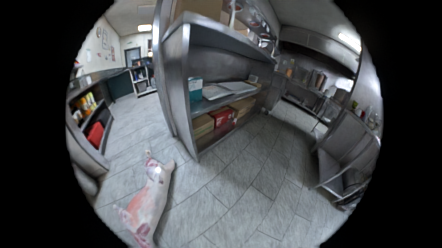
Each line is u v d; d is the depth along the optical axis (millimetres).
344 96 477
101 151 361
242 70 1242
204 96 637
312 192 443
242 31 3054
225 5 351
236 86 919
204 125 821
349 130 378
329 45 702
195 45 575
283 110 2045
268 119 1568
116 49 1153
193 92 520
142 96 1790
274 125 1431
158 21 275
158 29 320
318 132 1125
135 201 228
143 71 1804
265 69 1227
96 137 320
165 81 574
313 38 958
